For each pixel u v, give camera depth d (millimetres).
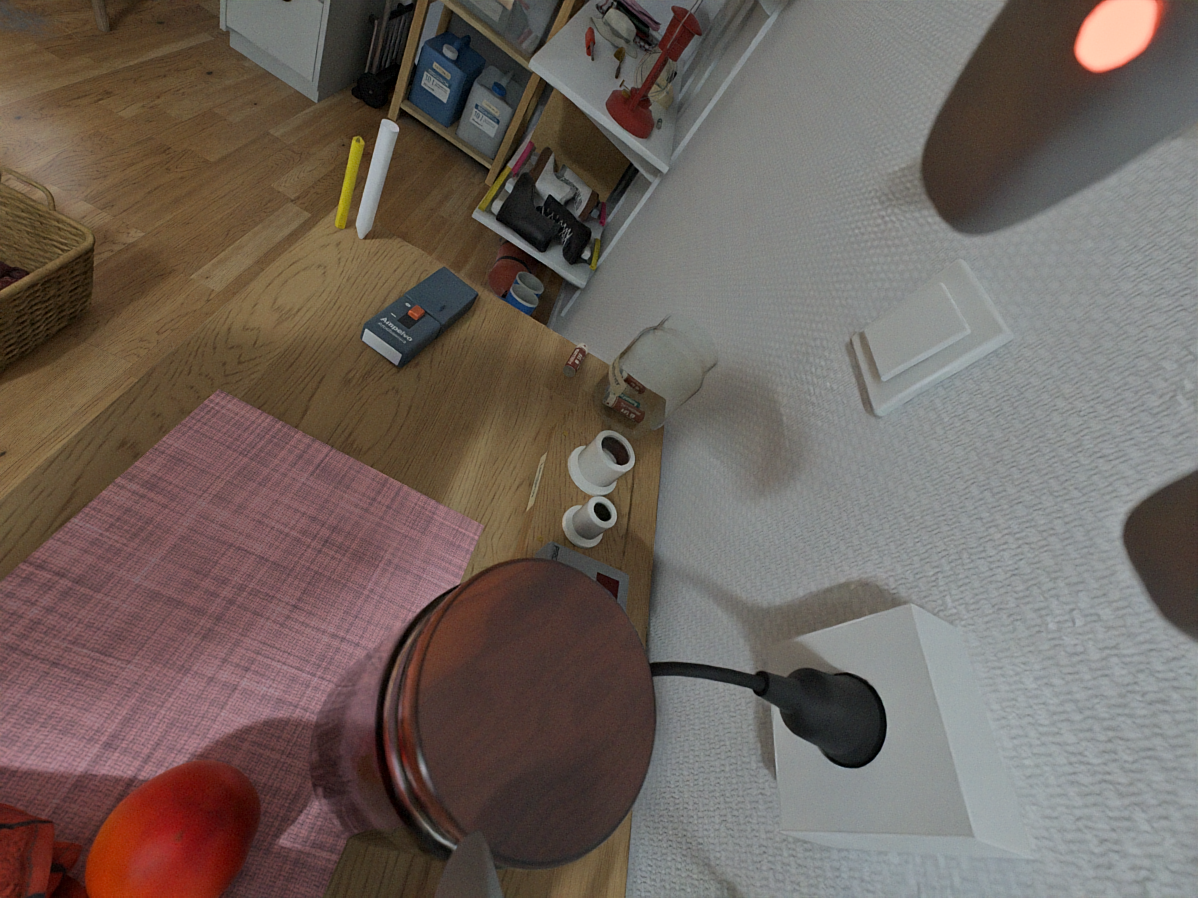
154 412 312
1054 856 178
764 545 376
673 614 433
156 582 270
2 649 229
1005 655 218
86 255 994
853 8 731
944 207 72
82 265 999
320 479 344
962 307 311
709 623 389
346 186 441
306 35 1700
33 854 185
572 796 163
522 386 497
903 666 217
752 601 360
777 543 366
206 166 1473
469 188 2146
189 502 297
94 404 1024
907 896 208
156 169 1378
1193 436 198
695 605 413
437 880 271
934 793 187
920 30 533
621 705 189
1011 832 182
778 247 584
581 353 551
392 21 2110
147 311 1173
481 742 155
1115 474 214
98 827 218
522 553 377
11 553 247
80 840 214
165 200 1345
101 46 1490
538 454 463
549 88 2249
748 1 1500
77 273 995
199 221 1368
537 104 2302
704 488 482
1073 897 170
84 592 253
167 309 1201
